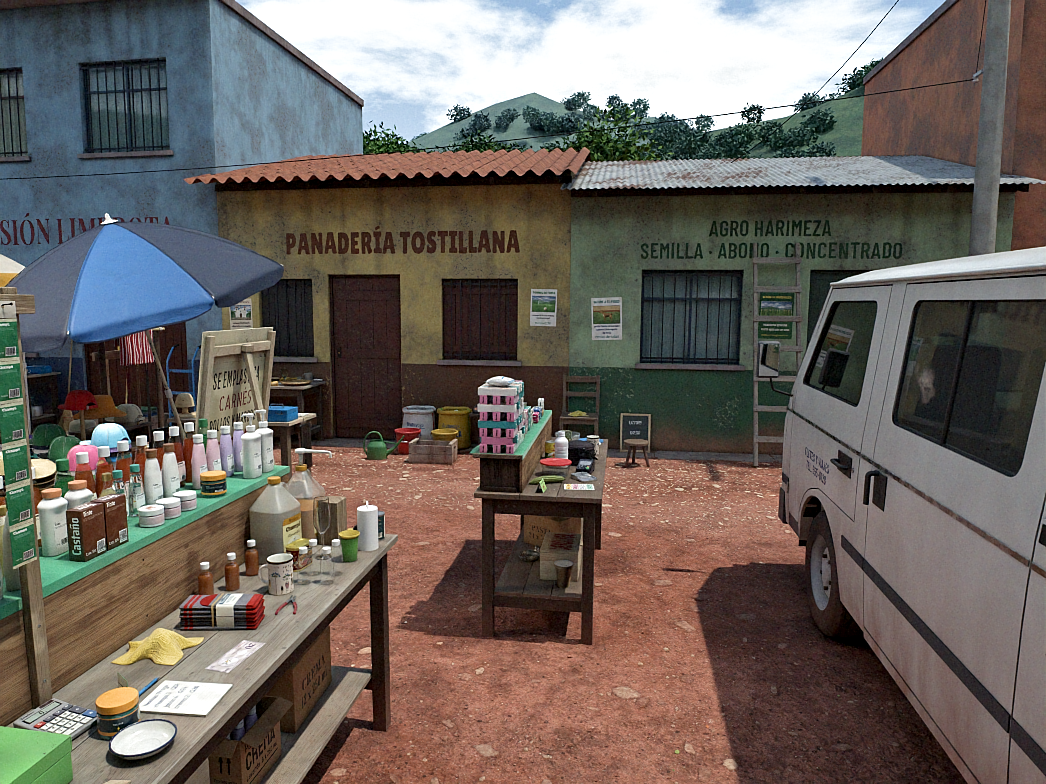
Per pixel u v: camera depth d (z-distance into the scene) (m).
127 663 1.738
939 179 7.084
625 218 7.789
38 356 9.118
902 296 2.731
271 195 8.374
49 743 1.279
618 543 4.941
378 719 2.755
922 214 7.326
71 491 1.828
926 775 2.499
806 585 3.830
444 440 7.655
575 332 8.027
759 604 3.943
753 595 4.063
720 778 2.489
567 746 2.671
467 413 8.007
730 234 7.639
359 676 2.715
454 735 2.734
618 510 5.736
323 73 11.300
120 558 1.814
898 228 7.377
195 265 3.975
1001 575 1.825
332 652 3.383
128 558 1.847
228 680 1.674
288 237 8.401
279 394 8.002
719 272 7.792
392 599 3.997
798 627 3.663
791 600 3.997
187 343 8.775
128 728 1.438
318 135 11.262
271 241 8.443
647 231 7.771
